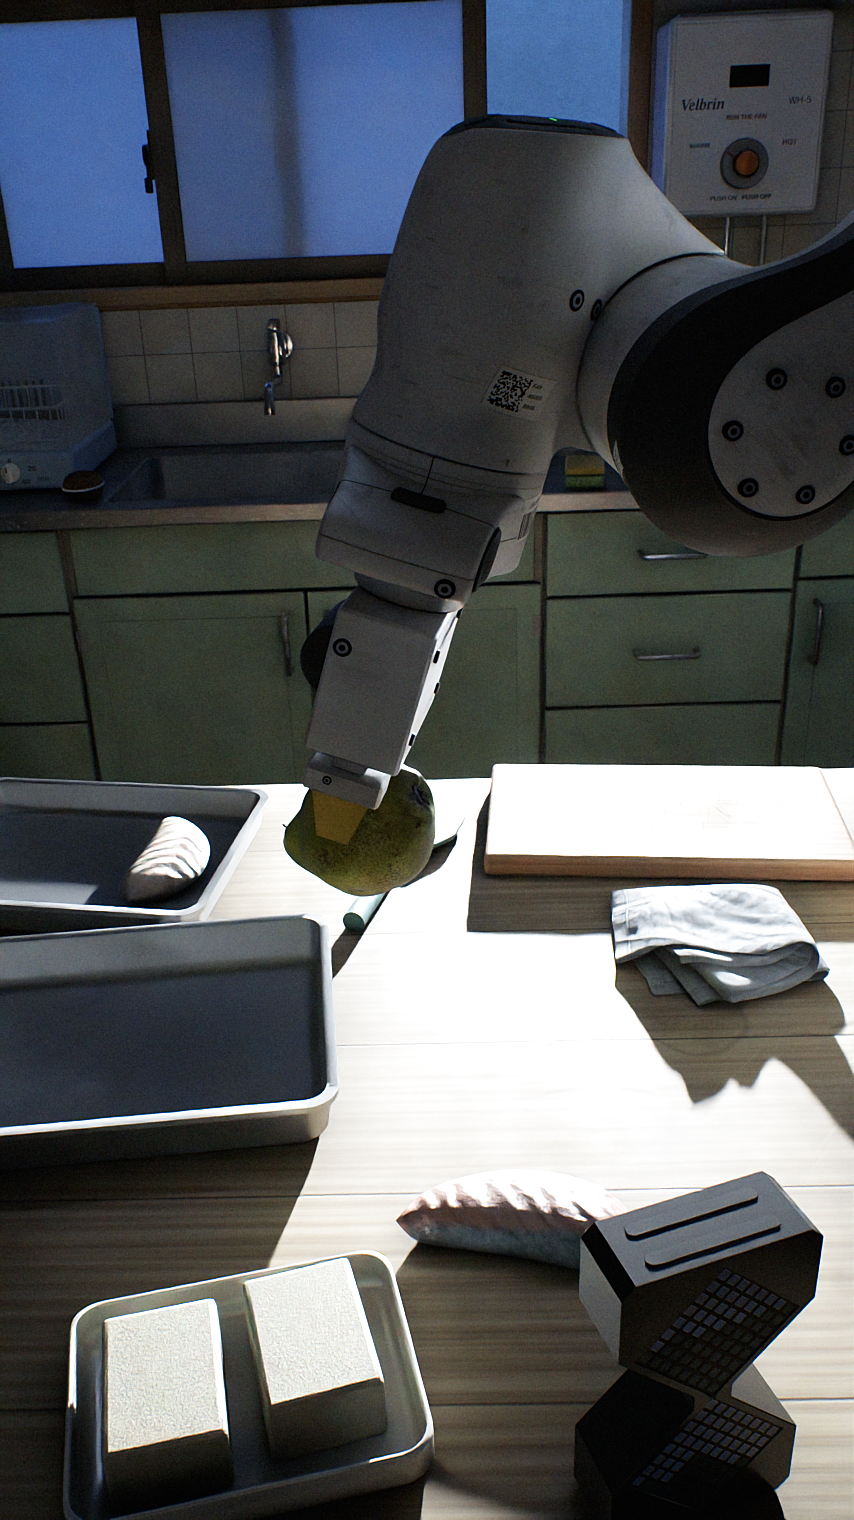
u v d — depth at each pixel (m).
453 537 0.478
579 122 0.465
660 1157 0.705
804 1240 0.463
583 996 0.844
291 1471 0.538
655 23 2.409
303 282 2.622
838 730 2.445
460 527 0.485
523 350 0.482
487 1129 0.731
